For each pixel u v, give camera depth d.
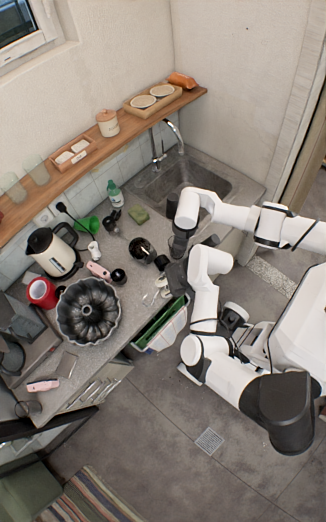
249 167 1.175
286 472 1.198
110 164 1.113
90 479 1.286
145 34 0.782
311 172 1.232
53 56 0.616
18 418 0.741
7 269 0.987
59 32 0.638
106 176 1.143
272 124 0.896
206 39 0.786
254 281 1.880
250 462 1.272
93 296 0.981
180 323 1.138
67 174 0.779
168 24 0.813
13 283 1.058
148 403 1.537
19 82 0.594
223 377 0.496
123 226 1.143
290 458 1.242
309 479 1.143
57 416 0.975
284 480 1.172
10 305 0.725
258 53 0.701
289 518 1.025
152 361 1.676
